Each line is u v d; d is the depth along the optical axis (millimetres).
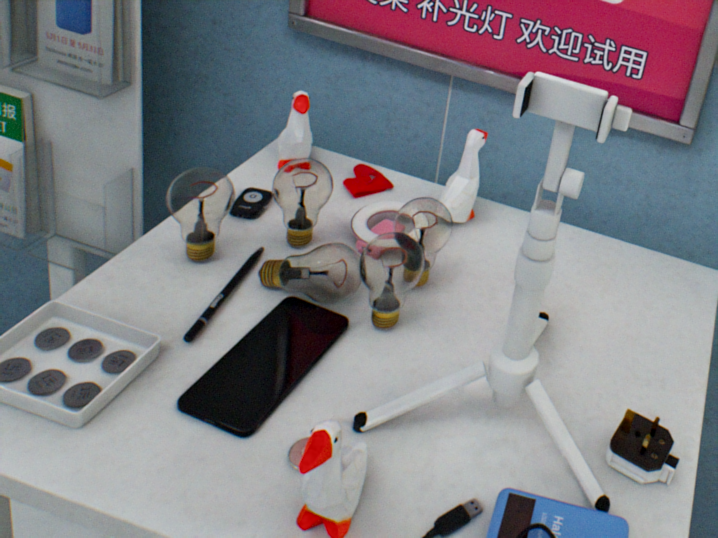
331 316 753
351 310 779
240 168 952
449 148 1049
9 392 603
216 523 564
